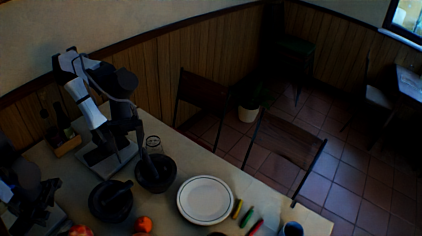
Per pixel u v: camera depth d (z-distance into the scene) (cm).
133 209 75.7
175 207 78.0
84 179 82.4
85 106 77.4
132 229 70.1
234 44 219.7
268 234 72.3
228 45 211.0
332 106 265.7
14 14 65.0
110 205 71.9
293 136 109.1
